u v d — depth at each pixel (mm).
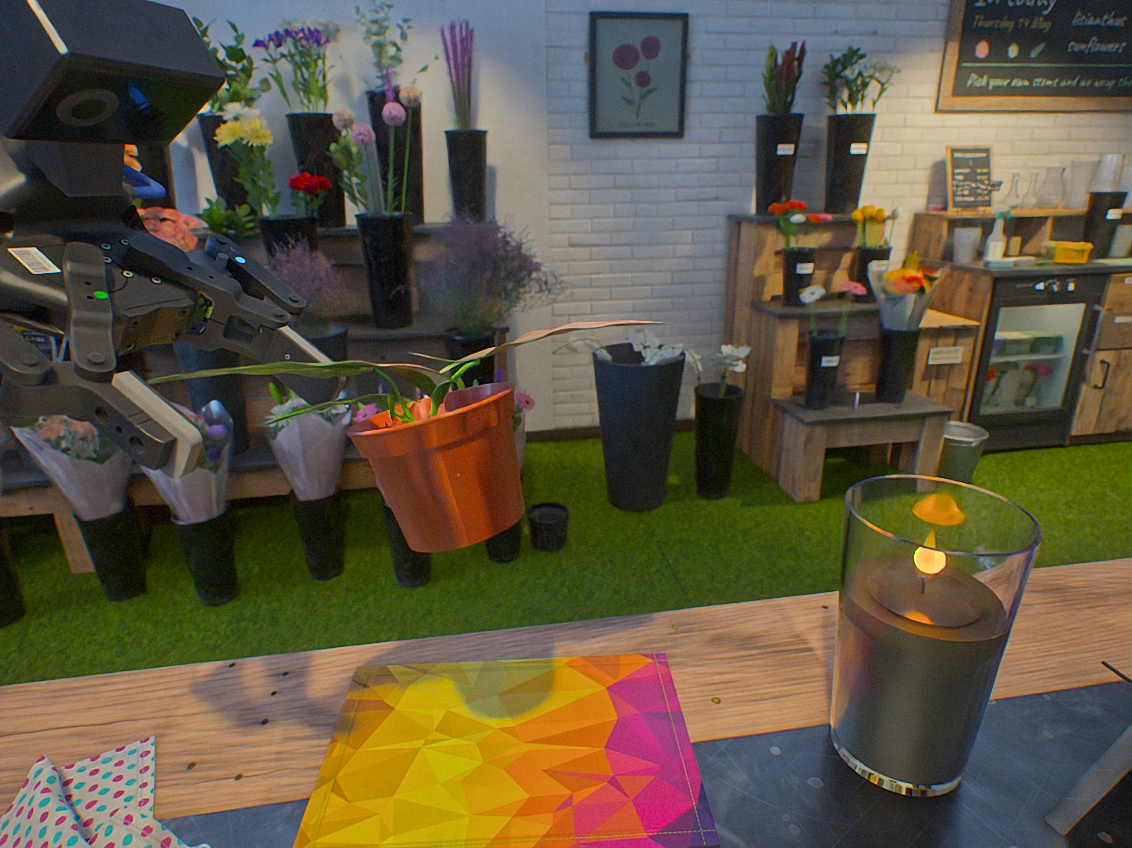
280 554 2443
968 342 2952
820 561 2324
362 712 475
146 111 257
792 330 2809
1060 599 591
